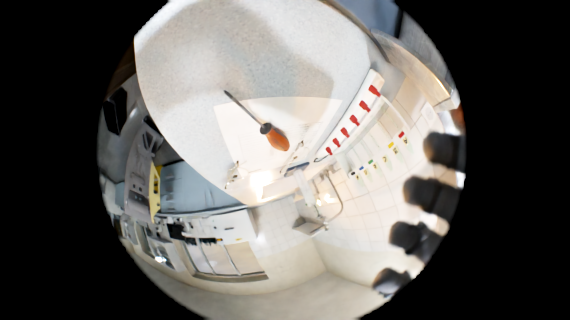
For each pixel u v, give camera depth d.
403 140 0.152
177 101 0.061
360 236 0.469
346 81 0.123
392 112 0.263
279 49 0.067
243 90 0.093
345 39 0.059
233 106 0.103
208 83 0.069
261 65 0.077
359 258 0.386
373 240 0.337
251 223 0.963
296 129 0.186
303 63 0.087
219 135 0.127
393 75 0.115
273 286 0.630
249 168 0.244
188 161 0.135
